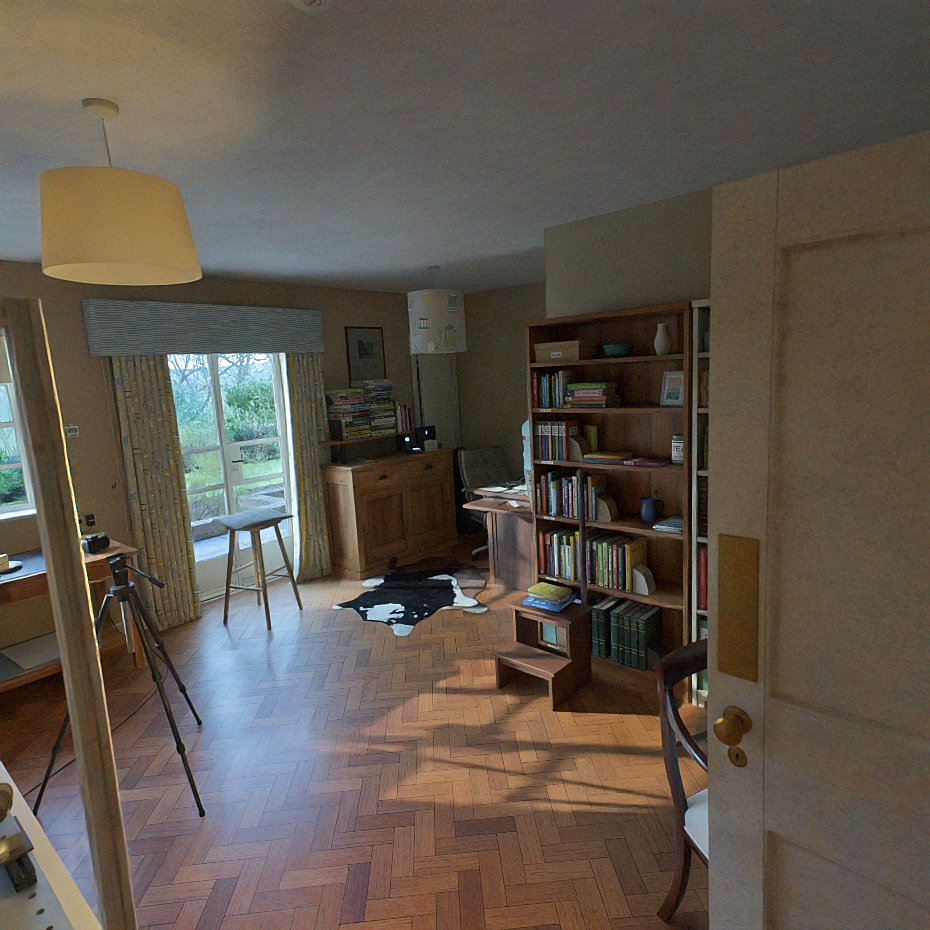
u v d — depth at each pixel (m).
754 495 1.102
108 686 3.549
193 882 2.133
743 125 2.120
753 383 1.074
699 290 2.969
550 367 3.489
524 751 2.719
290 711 3.156
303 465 5.078
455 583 4.857
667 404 2.978
